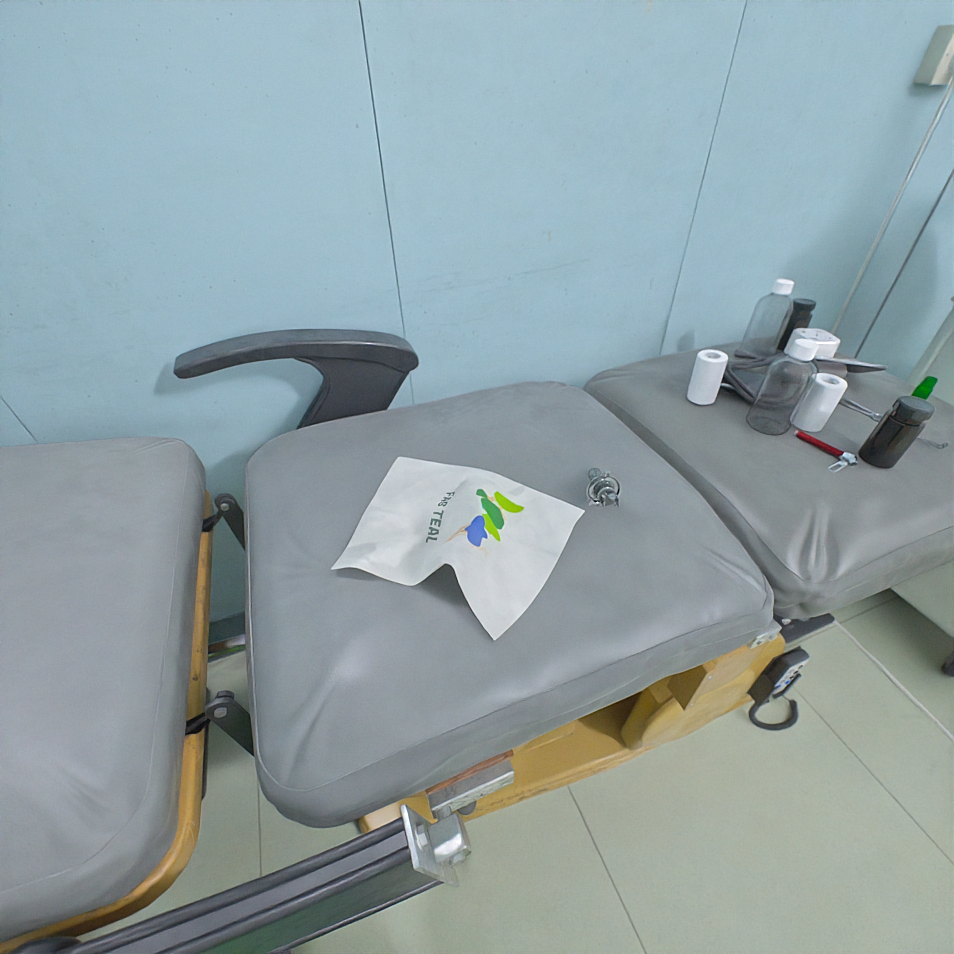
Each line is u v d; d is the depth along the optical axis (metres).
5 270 0.612
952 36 0.868
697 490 0.645
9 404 0.704
